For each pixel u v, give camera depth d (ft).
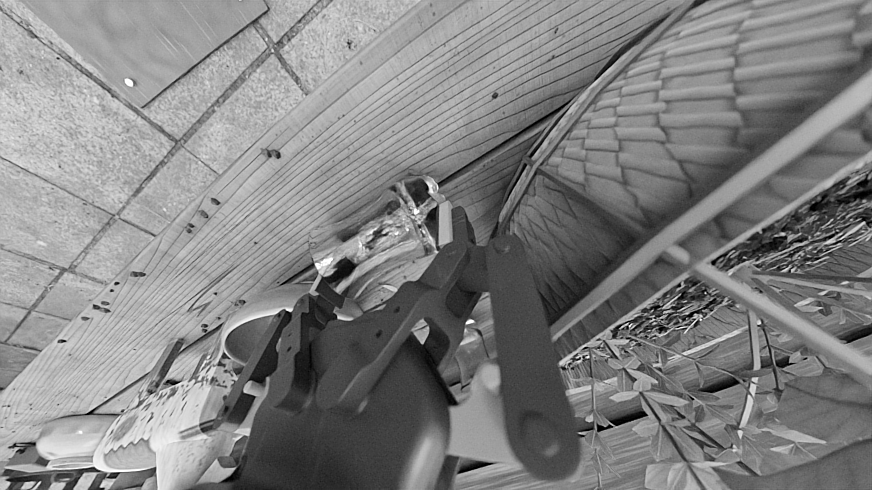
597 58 0.406
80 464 0.985
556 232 0.256
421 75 0.373
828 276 0.251
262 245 0.542
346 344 0.251
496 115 0.445
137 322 0.630
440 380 0.215
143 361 0.772
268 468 0.190
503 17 0.340
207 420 0.469
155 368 0.650
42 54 1.629
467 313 0.271
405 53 0.348
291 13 1.820
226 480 0.207
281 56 2.009
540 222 0.288
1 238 2.465
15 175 2.104
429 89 0.390
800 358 0.346
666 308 0.458
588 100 0.252
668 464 0.415
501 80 0.402
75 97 1.845
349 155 0.441
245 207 0.467
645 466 0.739
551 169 0.289
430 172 0.503
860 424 0.175
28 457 1.044
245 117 2.256
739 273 0.339
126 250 2.948
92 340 0.642
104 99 1.903
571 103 0.380
